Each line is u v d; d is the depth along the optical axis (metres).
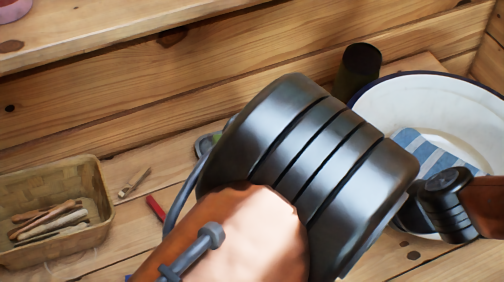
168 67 1.030
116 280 0.963
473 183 0.712
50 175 1.005
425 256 1.012
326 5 1.095
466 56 1.416
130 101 1.045
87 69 0.957
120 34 0.717
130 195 1.063
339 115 0.336
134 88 1.029
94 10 0.723
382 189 0.313
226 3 0.756
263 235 0.310
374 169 0.318
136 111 1.070
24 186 0.999
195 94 1.104
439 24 1.284
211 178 0.333
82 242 0.962
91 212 1.034
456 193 0.718
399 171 0.321
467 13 1.301
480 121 1.125
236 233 0.310
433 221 0.749
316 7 1.087
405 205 0.781
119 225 1.025
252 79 1.144
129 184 1.061
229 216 0.314
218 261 0.306
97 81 0.983
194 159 1.117
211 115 1.163
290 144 0.321
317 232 0.314
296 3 1.059
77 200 1.031
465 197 0.698
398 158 0.329
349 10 1.131
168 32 0.985
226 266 0.305
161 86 1.053
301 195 0.316
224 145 0.327
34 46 0.681
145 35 0.962
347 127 0.331
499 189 0.667
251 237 0.310
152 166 1.103
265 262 0.307
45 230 0.979
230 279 0.303
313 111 0.331
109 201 0.955
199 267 0.305
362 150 0.324
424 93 1.137
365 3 1.137
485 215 0.666
